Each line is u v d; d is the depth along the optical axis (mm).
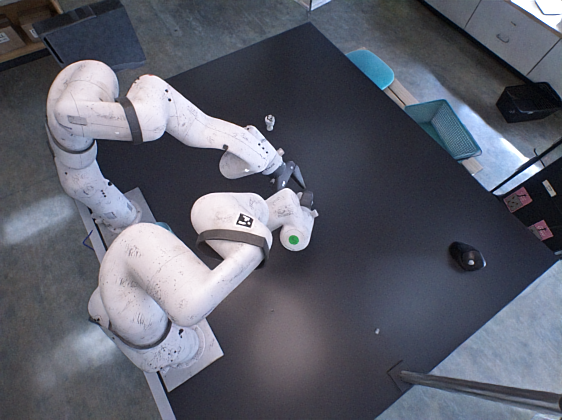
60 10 2493
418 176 1174
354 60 1950
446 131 1731
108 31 2278
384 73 1909
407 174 1177
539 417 1544
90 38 2241
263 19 2931
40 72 2563
